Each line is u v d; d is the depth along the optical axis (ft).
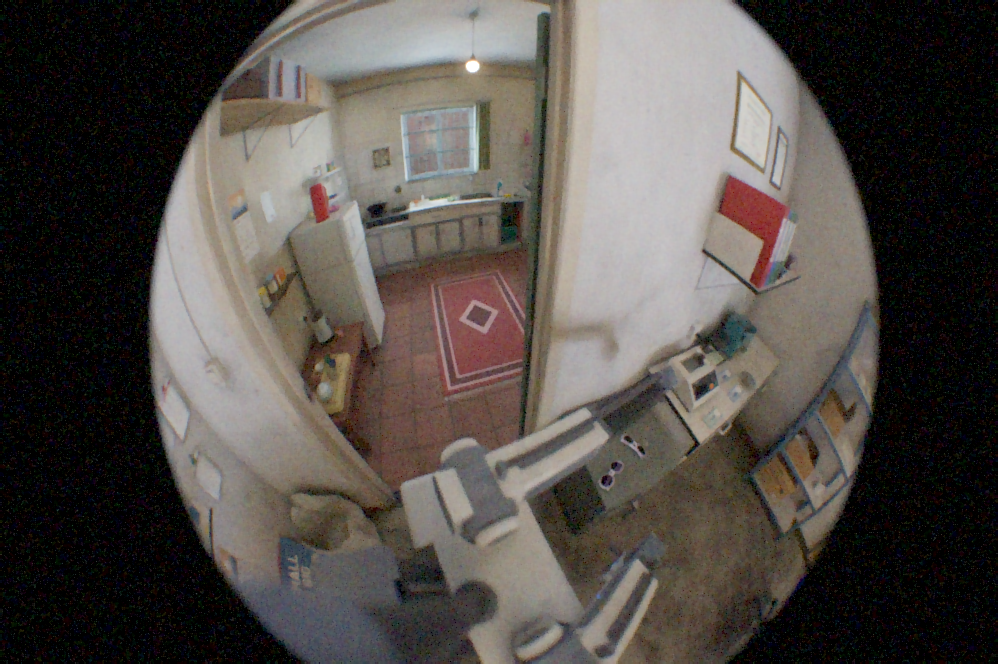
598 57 1.255
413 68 7.701
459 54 6.867
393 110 8.607
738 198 2.142
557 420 4.008
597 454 1.743
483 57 7.512
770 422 4.337
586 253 2.308
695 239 2.701
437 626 0.302
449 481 1.218
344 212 5.553
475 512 1.111
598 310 2.815
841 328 2.132
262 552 1.740
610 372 3.711
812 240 2.680
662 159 1.920
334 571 0.669
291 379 2.124
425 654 0.193
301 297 5.526
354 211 6.091
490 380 7.076
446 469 1.303
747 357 4.167
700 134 1.821
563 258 2.212
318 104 3.999
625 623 0.728
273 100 1.954
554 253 2.263
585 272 2.436
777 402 4.145
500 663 0.794
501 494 1.209
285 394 1.993
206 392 1.441
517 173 12.510
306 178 5.616
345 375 4.877
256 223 3.349
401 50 5.315
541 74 1.653
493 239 12.390
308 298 5.948
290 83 2.305
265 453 2.336
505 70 9.010
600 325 2.979
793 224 1.784
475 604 0.738
